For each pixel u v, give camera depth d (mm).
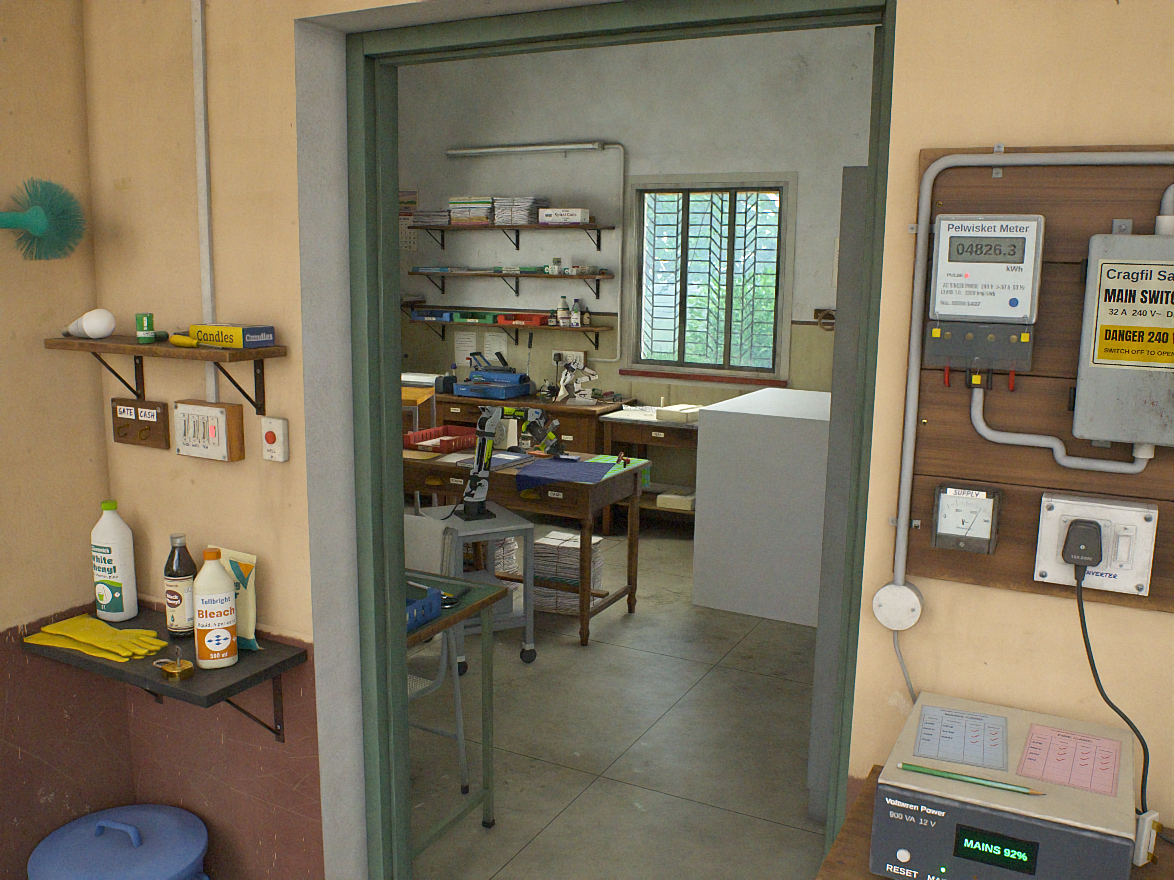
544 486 4535
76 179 2138
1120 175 1259
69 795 2262
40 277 2088
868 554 1504
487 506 4541
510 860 2918
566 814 3172
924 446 1425
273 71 1888
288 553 2057
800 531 4816
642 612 5027
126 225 2136
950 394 1398
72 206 1969
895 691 1516
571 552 4918
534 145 6825
